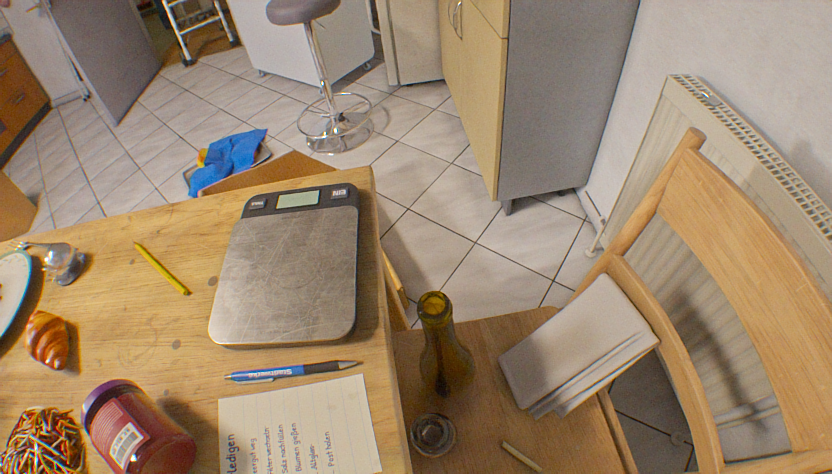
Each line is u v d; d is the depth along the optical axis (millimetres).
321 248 374
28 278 327
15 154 1865
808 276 244
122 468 169
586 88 998
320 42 1740
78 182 1581
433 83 2045
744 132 540
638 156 838
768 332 287
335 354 317
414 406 539
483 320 643
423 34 1777
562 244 1284
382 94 1981
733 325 582
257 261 361
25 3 1630
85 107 2231
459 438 504
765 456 561
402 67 1893
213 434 255
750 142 525
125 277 363
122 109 2010
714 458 308
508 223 1354
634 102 954
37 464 171
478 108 1226
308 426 269
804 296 245
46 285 343
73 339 297
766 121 545
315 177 478
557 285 1173
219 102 2036
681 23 700
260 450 250
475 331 629
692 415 366
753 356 526
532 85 954
